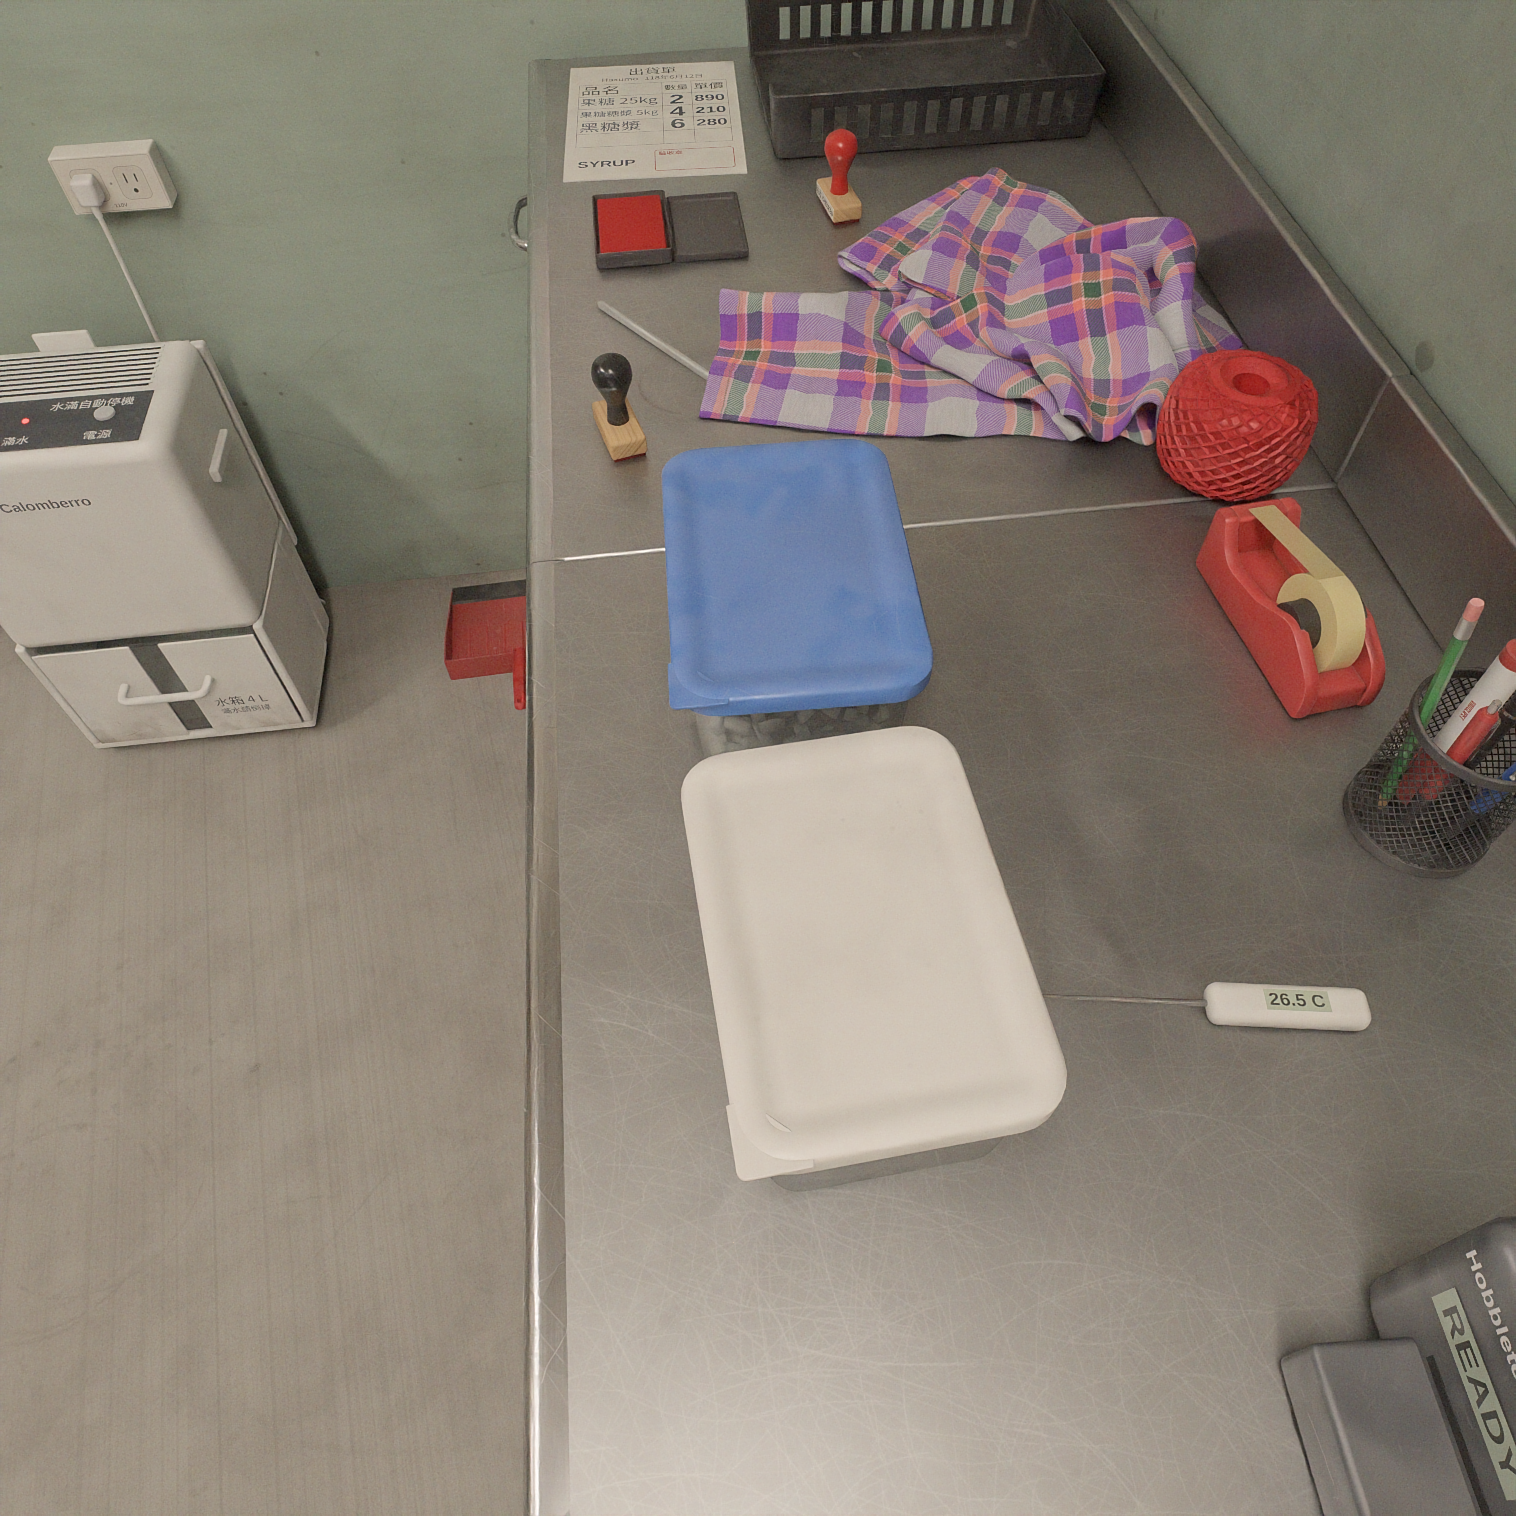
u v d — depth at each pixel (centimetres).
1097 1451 49.5
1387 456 80.1
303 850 168.1
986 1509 48.3
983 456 89.4
